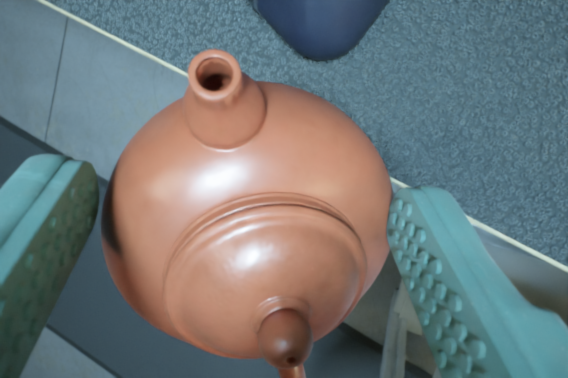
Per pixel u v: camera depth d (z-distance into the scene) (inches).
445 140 8.28
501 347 2.16
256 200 3.06
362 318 44.87
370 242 3.71
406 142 8.55
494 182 8.16
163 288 3.17
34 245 2.32
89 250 56.61
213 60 2.54
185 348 55.02
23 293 2.18
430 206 3.19
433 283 2.87
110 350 60.39
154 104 47.14
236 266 2.93
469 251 2.78
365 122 8.74
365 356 45.74
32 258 2.25
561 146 7.61
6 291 2.05
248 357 3.82
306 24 7.44
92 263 57.05
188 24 9.57
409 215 3.33
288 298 3.06
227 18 9.21
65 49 49.54
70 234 2.77
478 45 7.66
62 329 63.02
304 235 3.02
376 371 45.74
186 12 9.51
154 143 3.19
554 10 7.13
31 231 2.32
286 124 3.17
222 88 3.19
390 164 8.78
